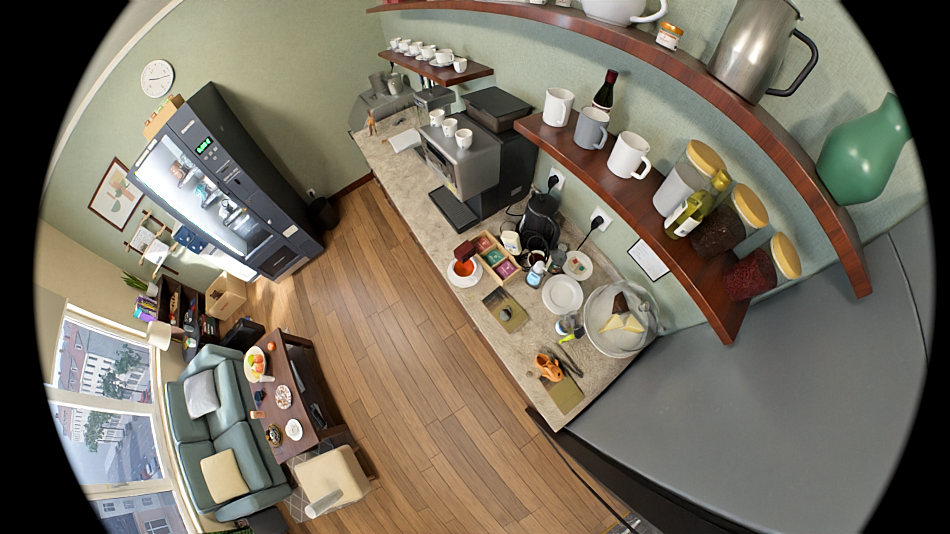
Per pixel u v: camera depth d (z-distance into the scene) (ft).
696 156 0.986
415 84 4.709
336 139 5.943
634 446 1.304
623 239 2.614
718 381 1.107
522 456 4.669
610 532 3.616
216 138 2.320
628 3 0.644
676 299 2.281
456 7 1.328
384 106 4.720
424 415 5.083
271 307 6.173
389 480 4.417
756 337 1.019
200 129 1.901
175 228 3.138
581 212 3.022
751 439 0.541
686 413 1.152
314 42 3.190
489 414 5.082
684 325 2.318
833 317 0.396
